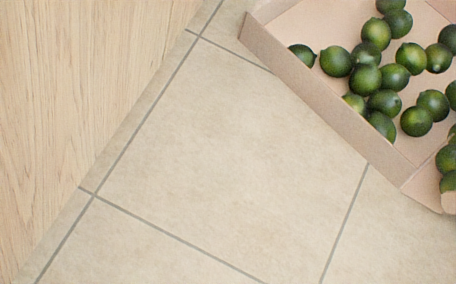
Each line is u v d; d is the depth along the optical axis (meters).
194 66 1.084
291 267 0.946
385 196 1.033
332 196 1.015
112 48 0.651
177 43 1.100
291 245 0.963
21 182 0.588
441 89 1.156
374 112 1.050
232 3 1.165
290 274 0.941
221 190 0.984
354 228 0.996
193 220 0.953
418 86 1.149
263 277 0.931
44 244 0.896
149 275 0.902
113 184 0.956
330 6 1.201
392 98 1.054
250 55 1.117
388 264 0.978
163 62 1.076
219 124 1.039
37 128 0.561
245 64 1.106
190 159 1.000
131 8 0.647
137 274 0.899
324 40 1.160
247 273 0.930
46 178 0.650
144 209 0.947
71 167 0.714
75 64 0.574
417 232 1.013
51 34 0.495
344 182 1.031
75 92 0.609
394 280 0.967
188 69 1.079
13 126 0.510
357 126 1.028
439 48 1.135
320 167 1.036
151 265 0.909
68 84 0.581
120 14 0.624
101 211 0.933
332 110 1.050
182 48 1.097
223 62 1.099
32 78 0.501
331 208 1.005
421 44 1.198
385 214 1.017
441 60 1.129
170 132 1.016
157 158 0.990
